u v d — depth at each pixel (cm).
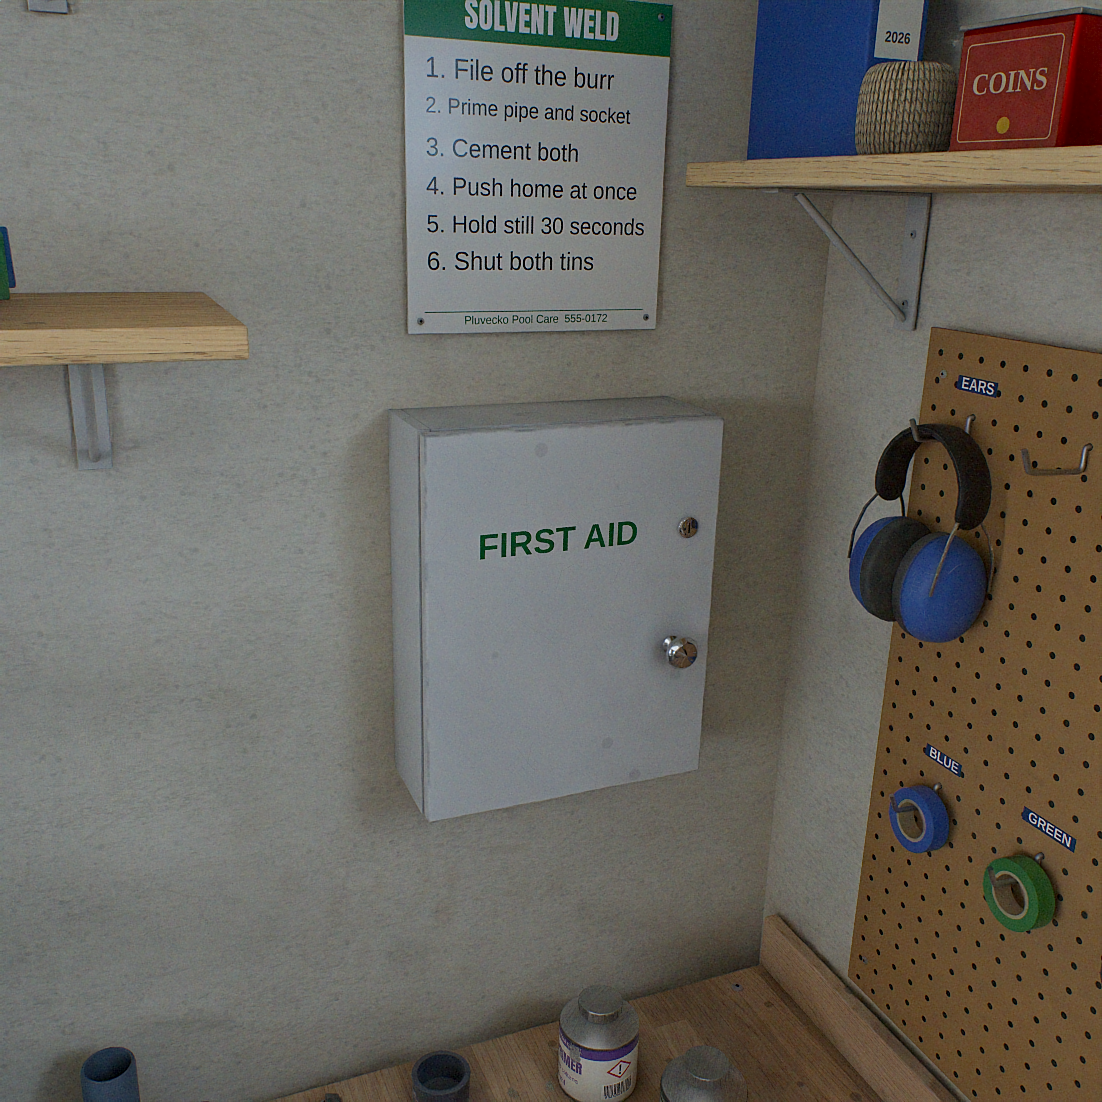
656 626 108.2
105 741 102.8
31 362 66.4
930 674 105.6
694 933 139.5
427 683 100.3
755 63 104.2
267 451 100.8
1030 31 74.0
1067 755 91.1
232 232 94.2
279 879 114.2
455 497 95.9
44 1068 110.1
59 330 66.5
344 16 92.6
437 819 104.9
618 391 112.9
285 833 112.9
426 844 119.9
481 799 106.2
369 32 93.8
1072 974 92.9
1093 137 74.3
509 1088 119.0
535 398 109.6
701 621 110.2
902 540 99.9
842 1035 124.5
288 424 100.8
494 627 101.2
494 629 101.3
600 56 101.3
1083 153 63.4
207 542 101.1
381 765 114.9
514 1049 124.6
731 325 115.8
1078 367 86.4
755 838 138.8
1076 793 90.6
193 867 110.0
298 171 94.8
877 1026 119.7
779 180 90.8
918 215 103.7
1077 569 88.4
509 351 107.1
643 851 132.3
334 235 97.5
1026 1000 98.0
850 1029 123.0
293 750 110.5
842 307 116.6
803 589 128.1
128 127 88.8
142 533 98.6
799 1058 124.4
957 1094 111.6
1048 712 92.6
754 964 145.4
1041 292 92.3
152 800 106.3
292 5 90.9
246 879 112.7
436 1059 118.4
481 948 127.0
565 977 133.3
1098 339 87.5
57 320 70.7
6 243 76.9
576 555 102.4
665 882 135.1
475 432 95.1
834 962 129.5
